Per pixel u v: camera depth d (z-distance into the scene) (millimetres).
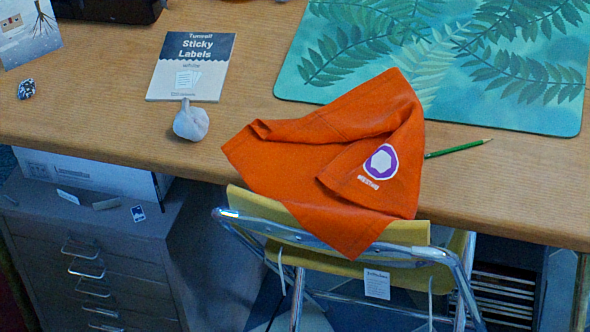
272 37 1915
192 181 2086
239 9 1973
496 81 1817
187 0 1993
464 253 2073
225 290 2354
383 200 1630
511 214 1618
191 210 2093
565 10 1947
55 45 1894
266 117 1772
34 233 2081
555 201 1635
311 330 2515
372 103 1779
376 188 1641
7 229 2094
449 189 1655
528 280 2357
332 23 1931
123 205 2045
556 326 2514
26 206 2046
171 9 1975
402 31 1912
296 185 1666
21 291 2290
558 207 1627
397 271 1872
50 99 1810
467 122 1748
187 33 1916
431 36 1901
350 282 2611
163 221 2015
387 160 1664
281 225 1622
